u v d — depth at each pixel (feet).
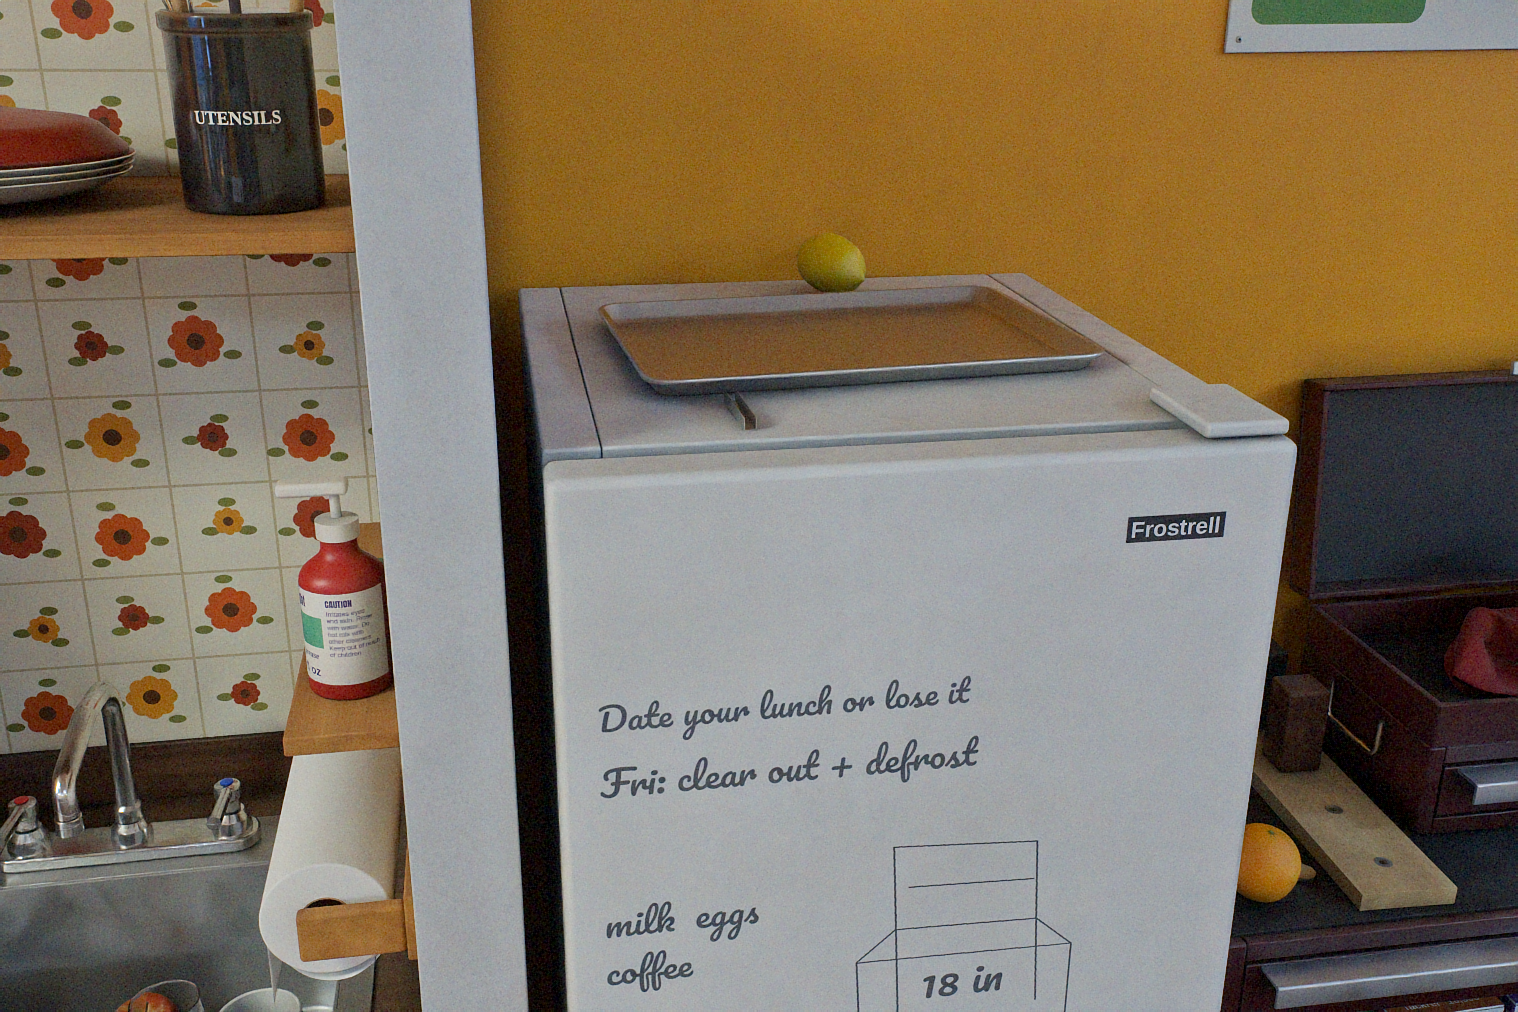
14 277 4.890
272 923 3.979
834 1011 3.903
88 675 5.399
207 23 3.997
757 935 3.776
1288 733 5.533
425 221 3.118
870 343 4.361
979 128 5.332
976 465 3.435
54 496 5.157
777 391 3.907
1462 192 5.758
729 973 3.801
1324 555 6.052
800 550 3.426
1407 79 5.559
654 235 5.255
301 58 4.169
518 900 3.729
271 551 5.361
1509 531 6.178
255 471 5.250
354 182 3.066
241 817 5.266
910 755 3.670
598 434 3.575
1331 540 6.041
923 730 3.654
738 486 3.344
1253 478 3.575
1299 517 5.967
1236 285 5.723
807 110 5.200
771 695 3.542
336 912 3.917
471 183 3.108
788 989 3.852
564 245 5.211
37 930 5.118
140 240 3.932
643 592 3.392
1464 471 6.076
